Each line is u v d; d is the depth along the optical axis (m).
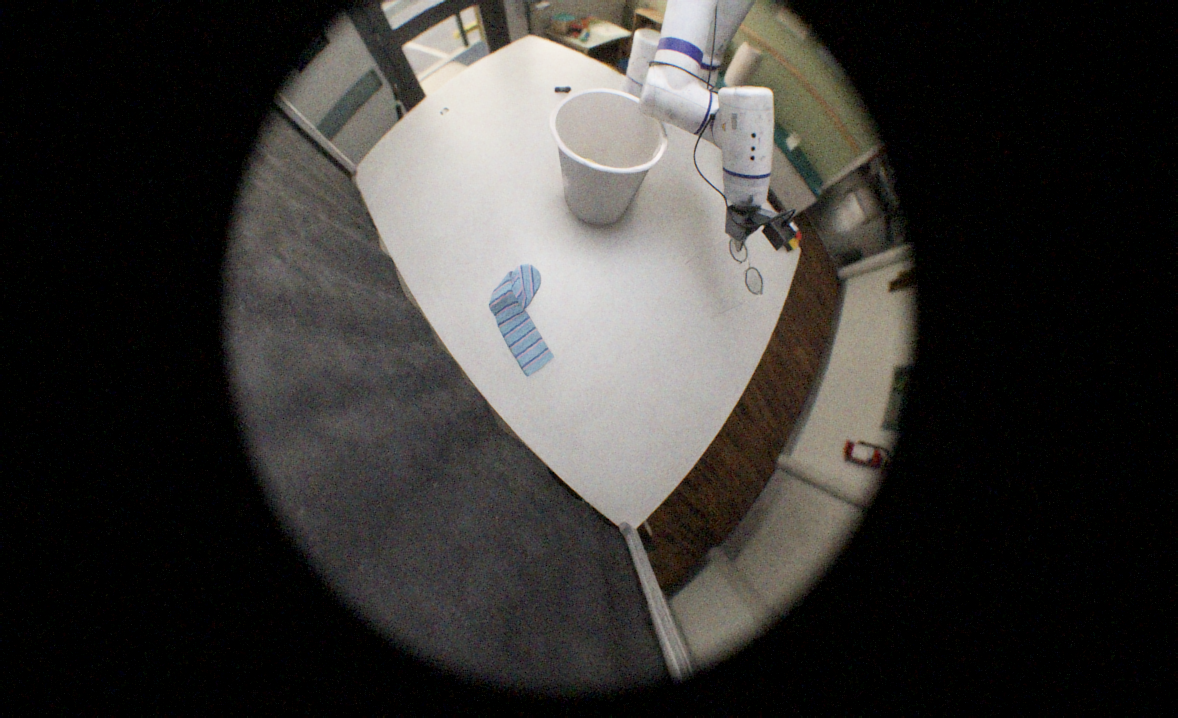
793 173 1.194
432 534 0.173
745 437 1.258
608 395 0.575
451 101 0.739
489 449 0.434
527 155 0.680
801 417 1.233
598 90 0.418
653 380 0.580
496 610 0.130
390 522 0.142
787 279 0.630
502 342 0.592
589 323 0.601
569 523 0.408
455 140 0.697
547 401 0.572
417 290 0.611
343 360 0.228
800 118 0.991
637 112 0.439
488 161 0.677
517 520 0.294
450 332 0.594
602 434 0.559
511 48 0.810
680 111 0.316
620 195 0.486
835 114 0.661
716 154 0.702
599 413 0.568
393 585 0.087
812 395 1.240
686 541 1.138
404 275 0.618
